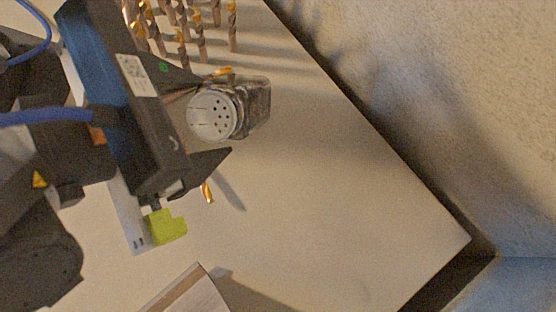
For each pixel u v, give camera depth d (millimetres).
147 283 569
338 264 591
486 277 611
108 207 581
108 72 279
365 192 610
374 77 582
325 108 625
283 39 636
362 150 619
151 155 266
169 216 337
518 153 453
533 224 516
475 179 551
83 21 287
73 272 269
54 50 599
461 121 494
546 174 440
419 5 425
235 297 575
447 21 409
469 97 456
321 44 640
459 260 734
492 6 358
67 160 308
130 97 272
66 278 268
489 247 644
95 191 583
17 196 233
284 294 580
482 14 372
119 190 342
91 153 318
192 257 578
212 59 624
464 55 421
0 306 248
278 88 624
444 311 617
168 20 616
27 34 599
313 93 627
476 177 547
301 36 676
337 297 584
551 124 391
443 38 429
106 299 563
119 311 561
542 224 501
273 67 629
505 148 465
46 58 596
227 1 639
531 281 518
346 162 615
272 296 578
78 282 283
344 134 621
